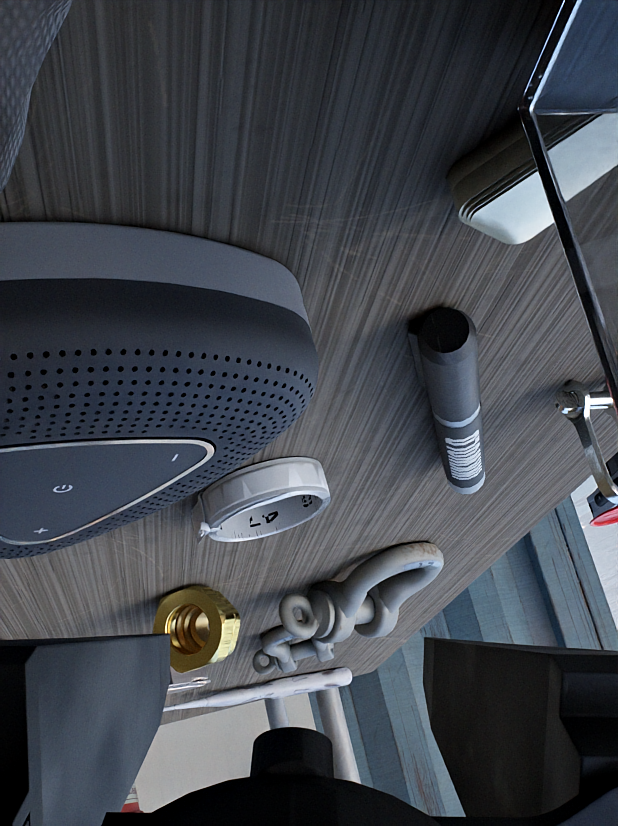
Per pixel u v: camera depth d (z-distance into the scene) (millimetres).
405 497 423
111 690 164
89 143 168
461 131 193
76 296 177
